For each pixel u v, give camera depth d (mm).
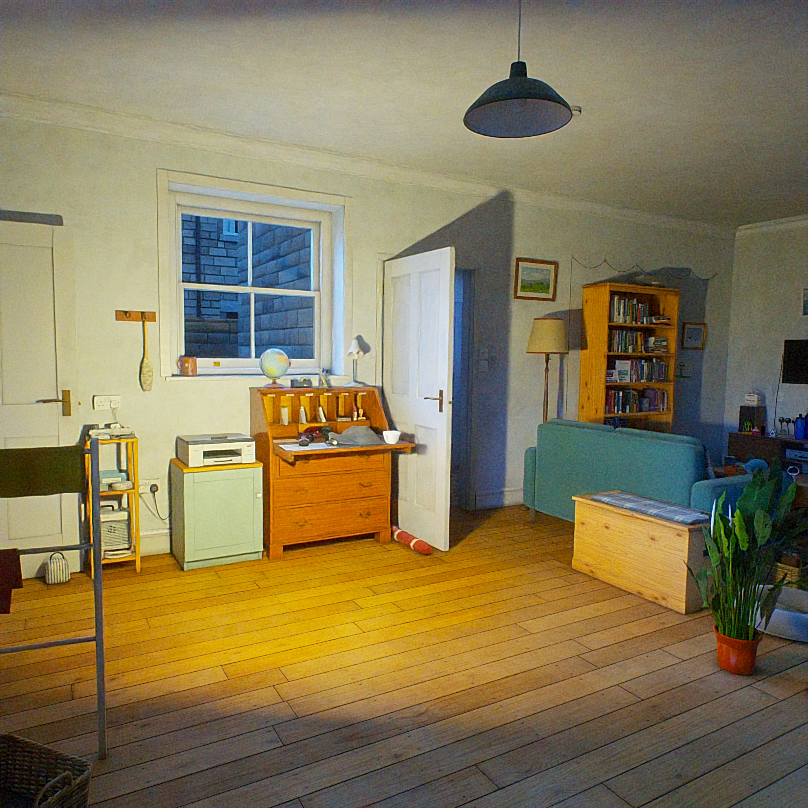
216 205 4271
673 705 2377
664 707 2362
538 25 2645
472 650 2795
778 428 6423
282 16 2602
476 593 3463
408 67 3050
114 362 3854
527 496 4889
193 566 3785
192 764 1999
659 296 6069
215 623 3035
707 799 1873
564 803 1849
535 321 5214
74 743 2097
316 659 2694
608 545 3644
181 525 3783
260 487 3917
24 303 3468
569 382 5743
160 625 3005
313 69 3086
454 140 4083
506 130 2158
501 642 2879
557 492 4603
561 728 2220
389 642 2862
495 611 3224
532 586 3579
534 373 5527
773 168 4587
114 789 1880
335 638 2894
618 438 4110
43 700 2351
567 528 4792
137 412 3943
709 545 2532
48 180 3606
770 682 2556
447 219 4955
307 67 3065
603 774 1979
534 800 1859
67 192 3658
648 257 6126
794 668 2674
